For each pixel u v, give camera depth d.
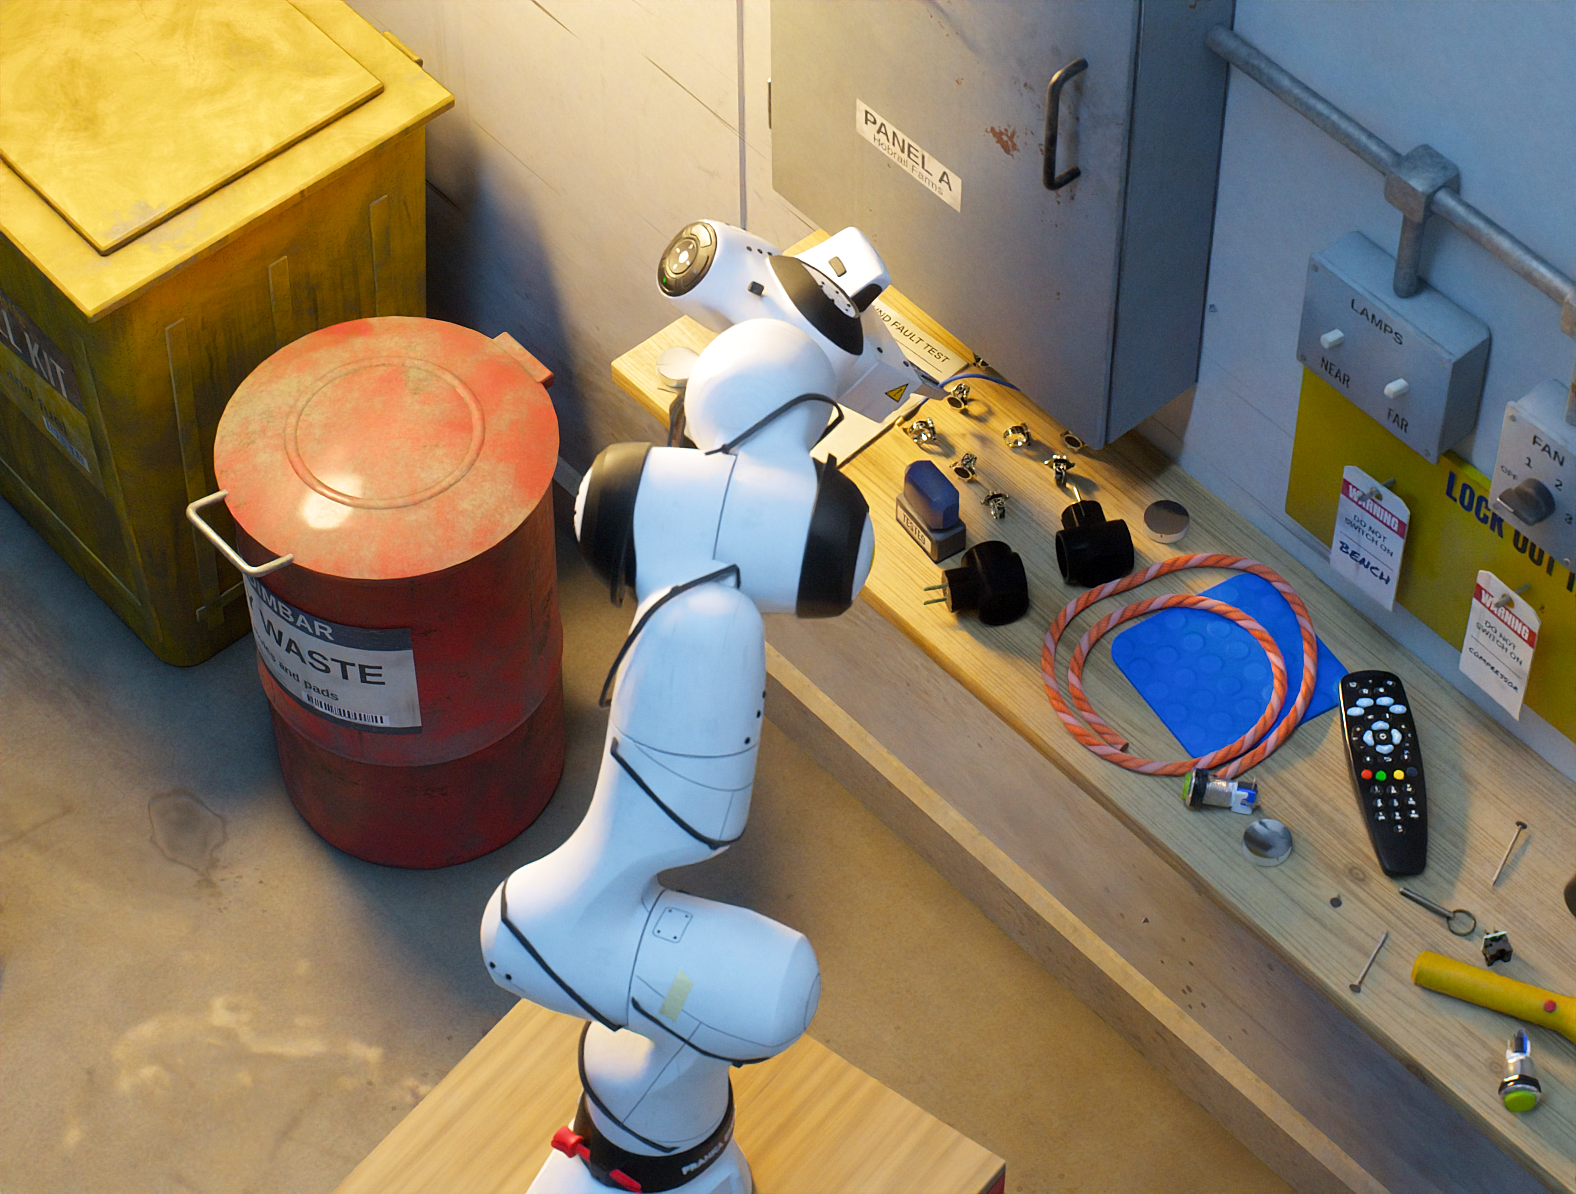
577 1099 3.320
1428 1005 3.237
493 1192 3.258
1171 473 3.633
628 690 2.934
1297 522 3.513
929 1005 4.292
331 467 4.098
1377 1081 3.917
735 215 4.070
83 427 4.352
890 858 4.426
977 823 4.324
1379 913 3.301
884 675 4.321
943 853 4.378
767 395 3.024
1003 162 3.376
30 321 4.299
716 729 2.919
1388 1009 3.235
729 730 2.925
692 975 2.962
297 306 4.333
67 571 4.711
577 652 4.627
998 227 3.434
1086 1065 4.237
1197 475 3.628
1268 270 3.380
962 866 4.357
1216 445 3.578
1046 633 3.509
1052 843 4.209
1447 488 3.307
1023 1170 4.148
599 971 2.976
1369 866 3.334
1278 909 3.305
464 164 4.511
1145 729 3.436
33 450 4.566
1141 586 3.544
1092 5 3.160
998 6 3.265
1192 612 3.518
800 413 3.034
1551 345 3.125
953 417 3.681
